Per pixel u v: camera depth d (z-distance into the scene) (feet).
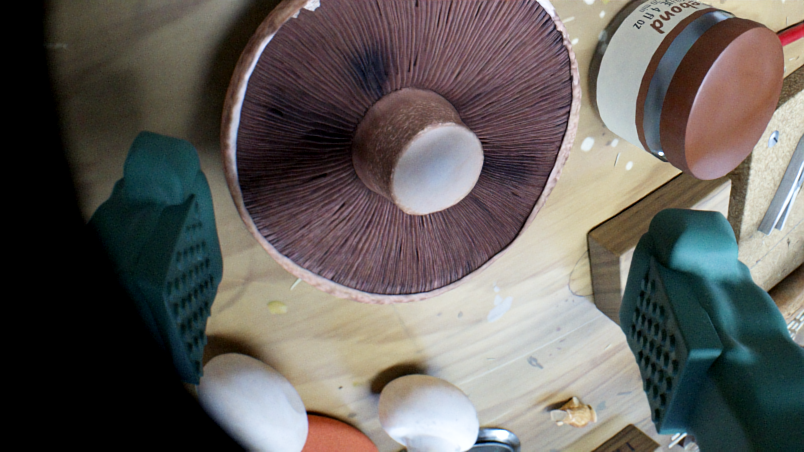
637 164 0.831
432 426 0.495
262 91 0.347
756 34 0.643
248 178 0.341
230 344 0.390
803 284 1.353
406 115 0.427
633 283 0.313
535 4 0.506
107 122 0.286
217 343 0.376
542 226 0.718
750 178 0.999
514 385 0.772
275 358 0.438
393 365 0.576
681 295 0.263
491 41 0.502
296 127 0.382
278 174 0.372
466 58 0.492
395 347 0.575
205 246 0.212
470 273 0.521
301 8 0.343
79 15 0.255
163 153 0.201
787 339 0.235
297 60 0.371
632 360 1.035
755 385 0.192
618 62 0.665
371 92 0.433
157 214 0.175
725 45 0.610
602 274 0.793
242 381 0.325
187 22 0.345
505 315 0.711
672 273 0.286
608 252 0.755
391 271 0.465
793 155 1.113
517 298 0.720
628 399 1.099
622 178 0.815
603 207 0.802
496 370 0.729
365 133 0.424
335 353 0.505
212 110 0.374
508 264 0.690
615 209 0.824
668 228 0.308
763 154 1.006
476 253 0.536
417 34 0.448
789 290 1.324
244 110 0.329
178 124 0.347
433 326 0.616
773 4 0.994
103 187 0.279
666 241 0.300
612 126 0.702
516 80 0.536
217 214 0.384
